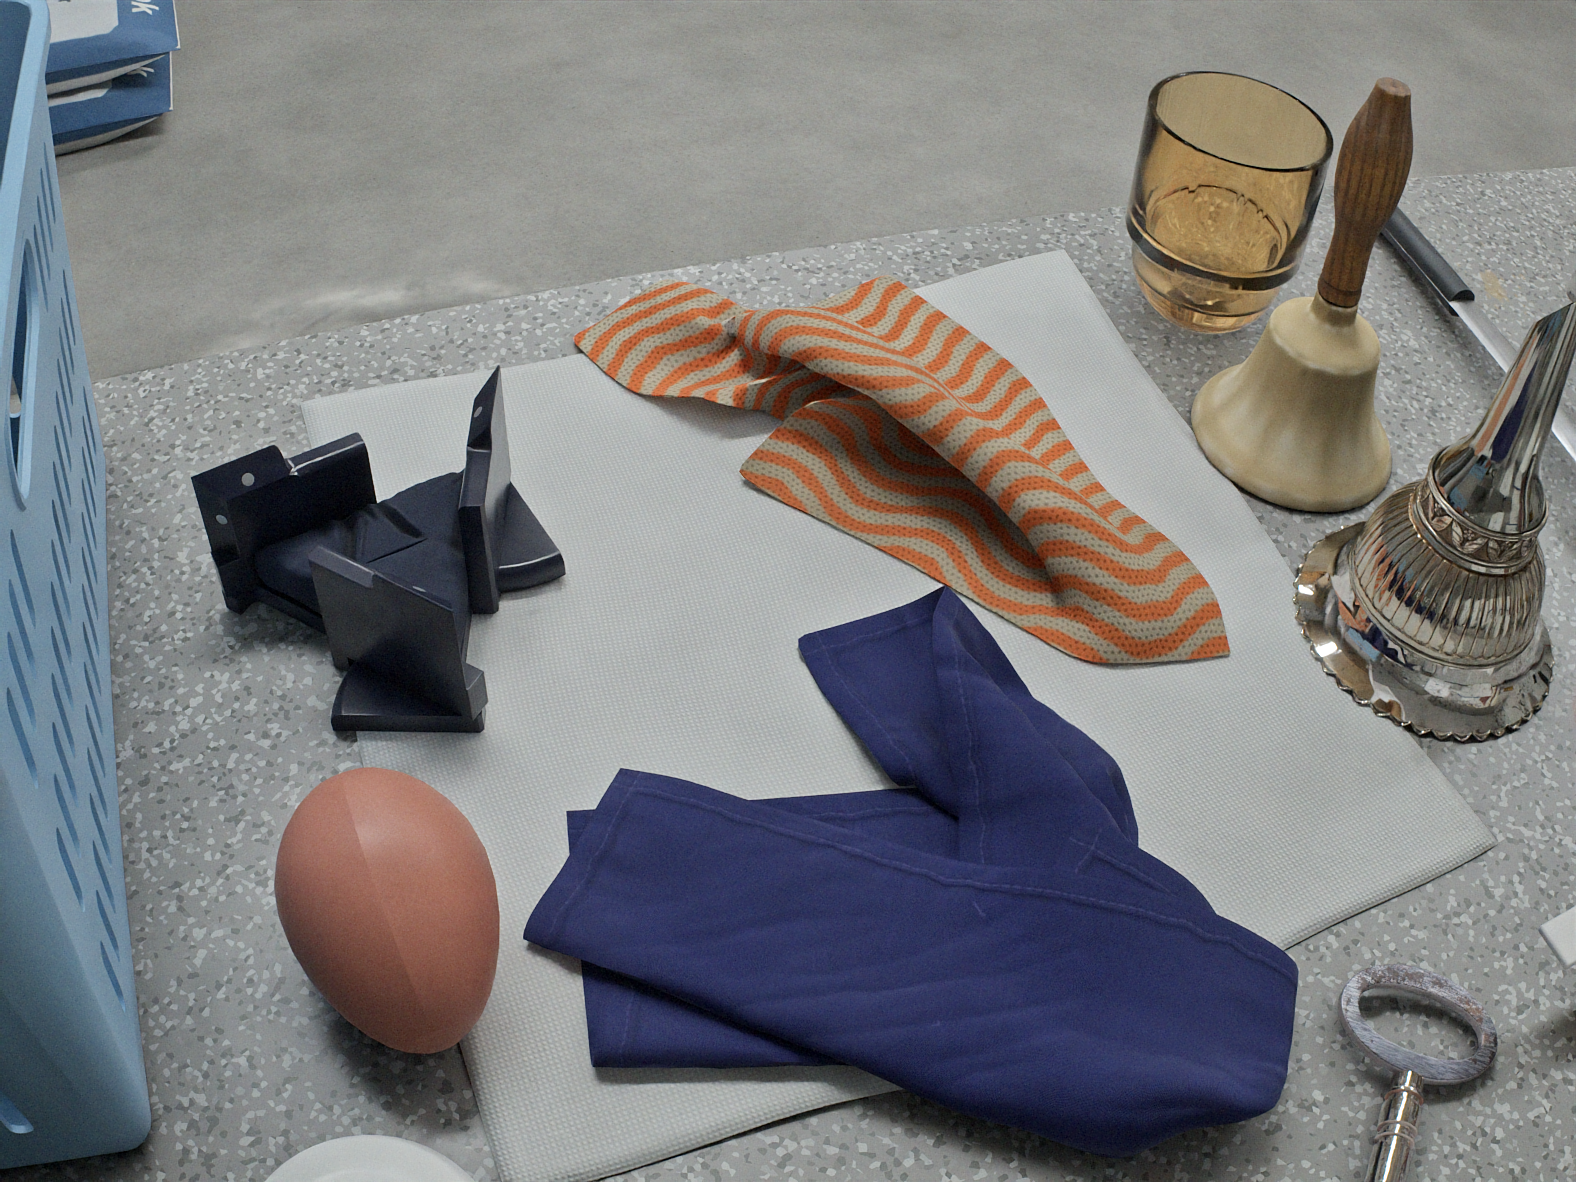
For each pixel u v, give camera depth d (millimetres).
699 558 557
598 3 2708
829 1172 411
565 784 491
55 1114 367
